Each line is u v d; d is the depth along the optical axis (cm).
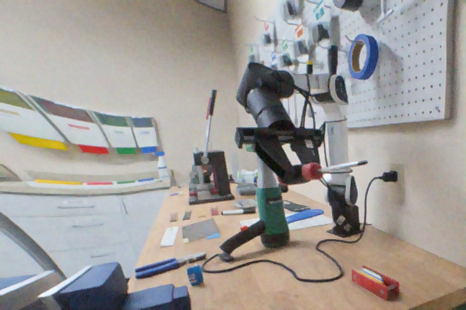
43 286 36.0
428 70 59.6
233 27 242.2
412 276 60.0
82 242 217.3
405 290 54.6
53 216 209.3
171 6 240.5
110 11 230.1
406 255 70.8
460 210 62.7
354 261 68.1
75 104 231.0
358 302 51.0
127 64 235.8
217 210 122.1
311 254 73.1
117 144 235.5
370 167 91.1
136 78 239.2
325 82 66.6
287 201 135.1
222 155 138.6
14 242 207.5
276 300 52.5
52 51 225.1
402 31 63.2
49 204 206.0
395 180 78.4
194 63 254.5
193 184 190.3
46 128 221.7
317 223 99.0
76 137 226.3
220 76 269.2
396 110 71.5
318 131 50.6
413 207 76.4
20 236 211.3
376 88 76.8
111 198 217.0
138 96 242.1
